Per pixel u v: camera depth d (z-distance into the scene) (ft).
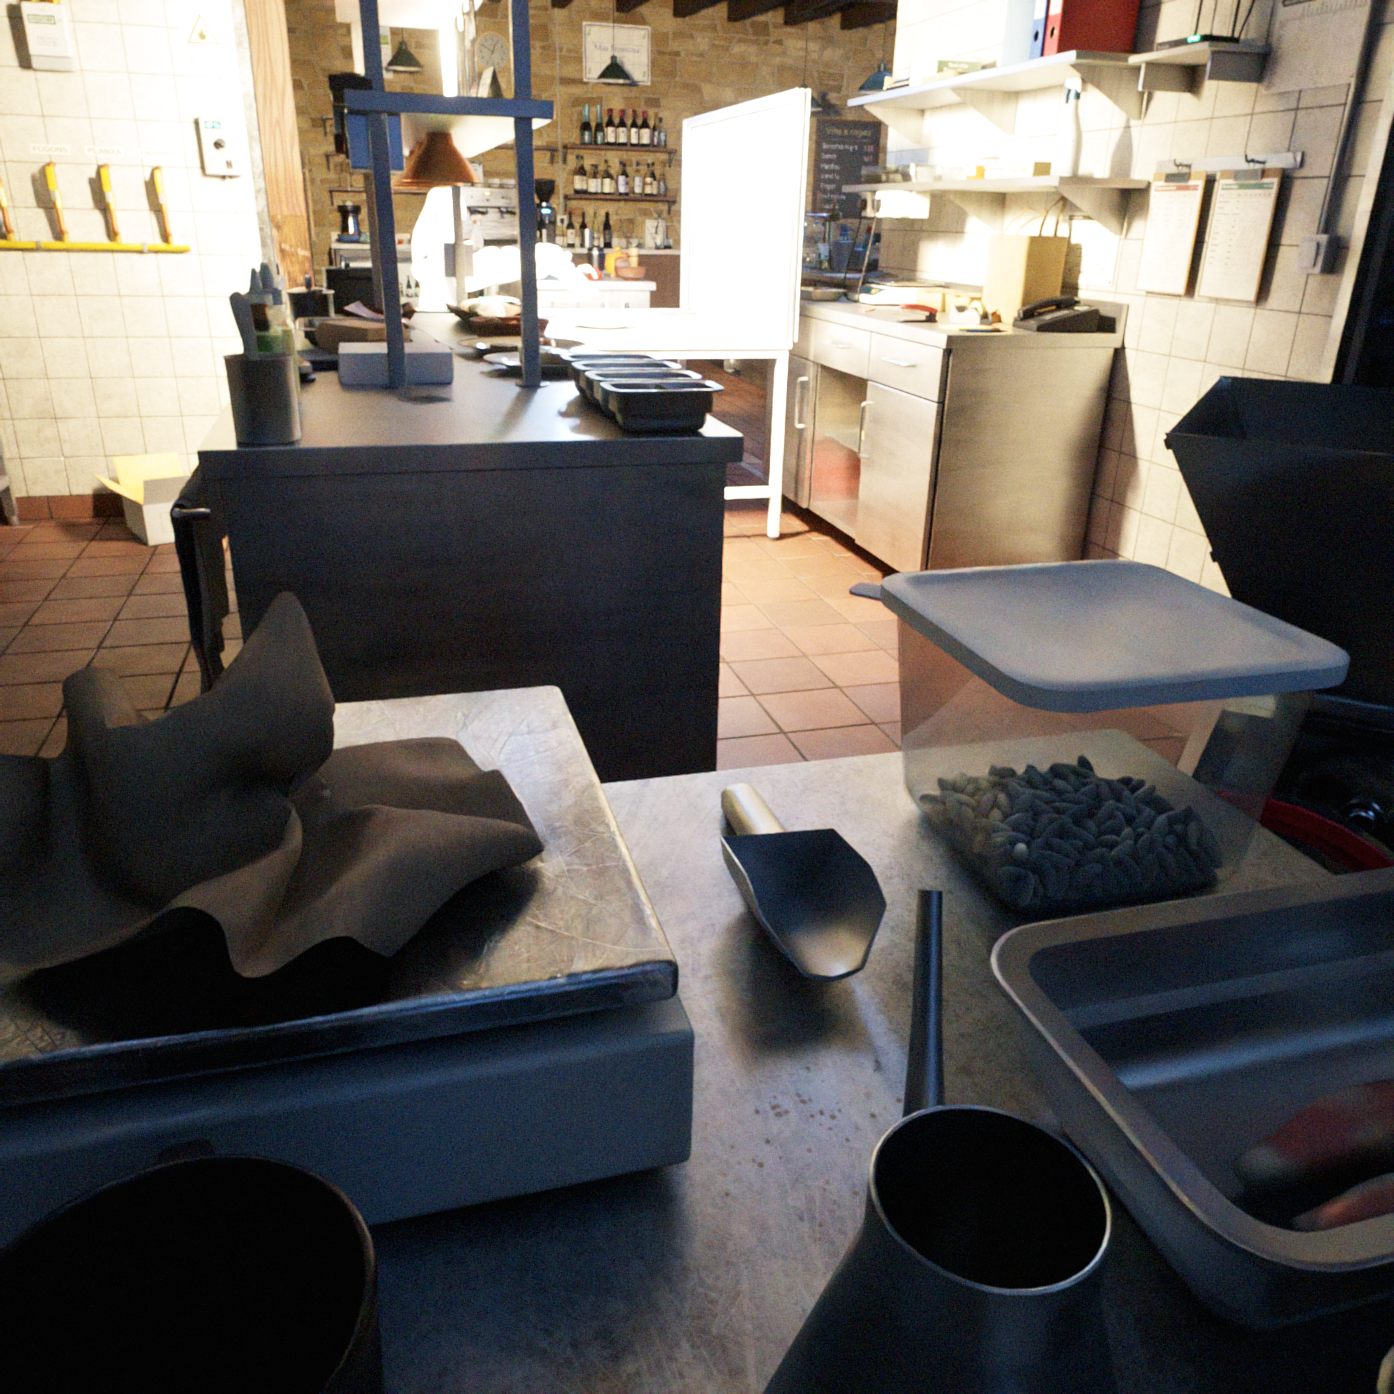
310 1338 0.982
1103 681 1.594
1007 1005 1.617
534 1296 1.163
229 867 1.277
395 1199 1.193
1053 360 11.187
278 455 4.899
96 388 14.568
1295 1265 0.970
